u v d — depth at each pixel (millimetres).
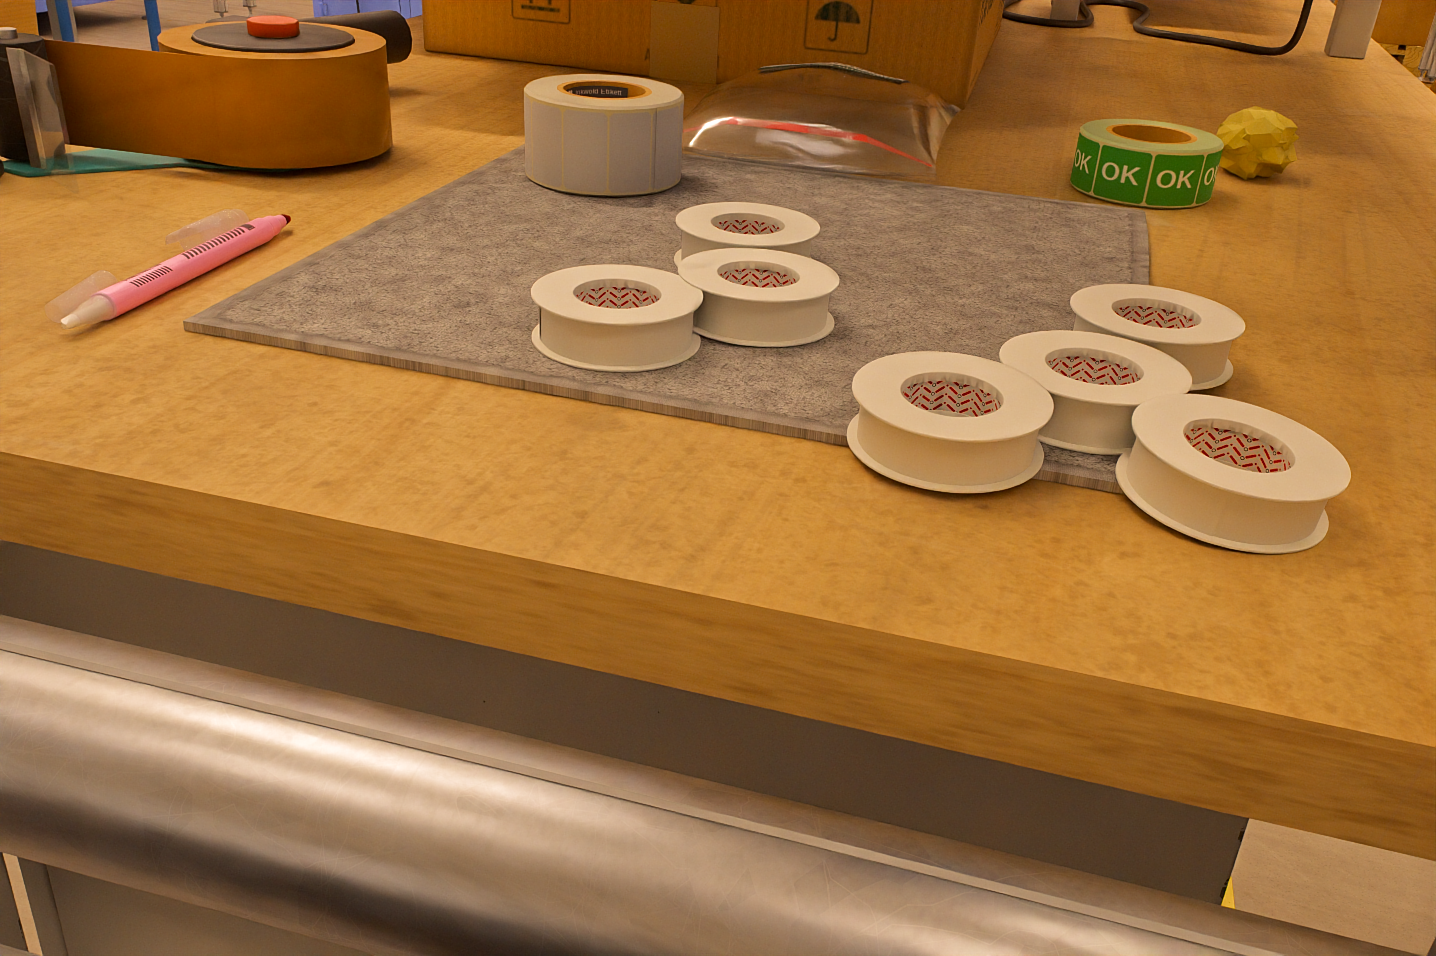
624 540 331
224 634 535
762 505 352
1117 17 1289
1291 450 360
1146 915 232
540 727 509
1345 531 358
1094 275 538
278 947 620
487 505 344
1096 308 449
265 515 339
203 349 425
